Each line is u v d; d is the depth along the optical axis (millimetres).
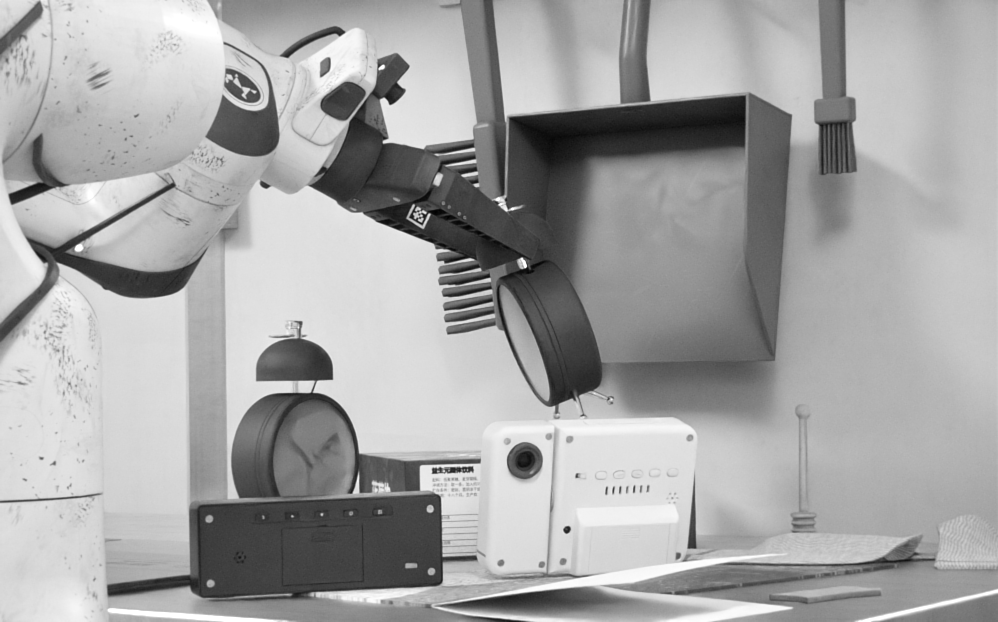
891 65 1779
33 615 917
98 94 960
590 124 1871
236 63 1552
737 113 1795
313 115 1611
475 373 2014
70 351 940
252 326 2170
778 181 1774
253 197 2171
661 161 1855
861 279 1792
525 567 1478
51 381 931
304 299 2132
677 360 1814
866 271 1790
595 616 1259
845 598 1355
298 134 1616
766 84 1844
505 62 1998
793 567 1536
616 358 1848
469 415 2018
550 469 1474
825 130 1738
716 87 1872
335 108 1611
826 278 1810
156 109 988
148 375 2251
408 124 2061
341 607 1349
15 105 928
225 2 2195
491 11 1928
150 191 1526
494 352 2002
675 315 1819
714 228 1813
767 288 1755
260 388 2164
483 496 1475
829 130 1735
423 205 1655
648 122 1848
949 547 1590
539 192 1906
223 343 2193
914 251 1766
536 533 1477
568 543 1486
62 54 941
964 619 1354
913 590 1397
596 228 1881
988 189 1730
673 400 1893
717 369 1869
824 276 1812
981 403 1732
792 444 1827
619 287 1856
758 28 1849
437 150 1946
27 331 924
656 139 1862
